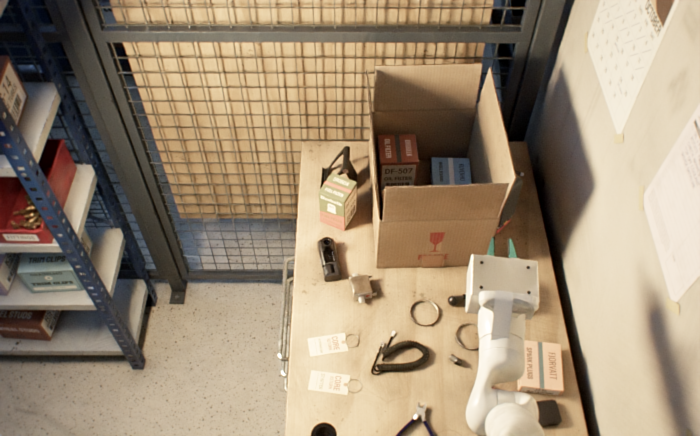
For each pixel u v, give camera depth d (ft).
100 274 7.098
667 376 3.719
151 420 7.710
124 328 7.387
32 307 6.920
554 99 5.786
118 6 5.358
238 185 7.233
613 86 4.486
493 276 3.744
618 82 4.403
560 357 4.885
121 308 8.050
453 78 5.404
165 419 7.718
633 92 4.170
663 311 3.768
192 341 8.301
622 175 4.340
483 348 3.540
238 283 8.796
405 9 5.468
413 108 5.605
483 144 5.407
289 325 6.099
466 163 5.911
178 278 8.432
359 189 5.929
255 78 6.046
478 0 5.401
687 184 3.500
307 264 5.464
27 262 6.716
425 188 4.589
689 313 3.481
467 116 5.696
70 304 6.884
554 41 5.792
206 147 6.762
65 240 5.947
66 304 6.884
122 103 6.130
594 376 4.825
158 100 6.160
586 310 4.991
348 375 4.894
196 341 8.301
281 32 5.505
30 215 6.066
